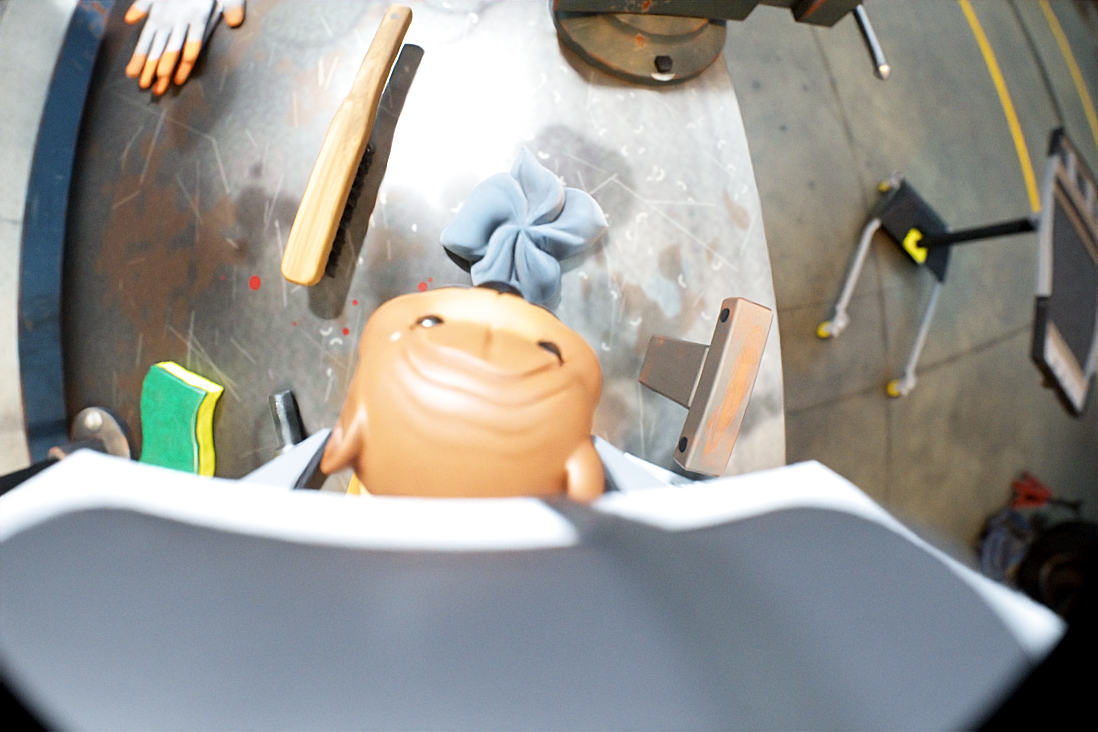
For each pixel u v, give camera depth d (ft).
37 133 0.856
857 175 4.432
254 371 0.973
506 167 1.086
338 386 0.983
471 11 1.151
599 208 1.023
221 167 1.042
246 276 1.006
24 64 0.808
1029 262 4.551
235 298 0.996
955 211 4.513
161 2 1.031
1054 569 3.034
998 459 4.020
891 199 4.081
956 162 4.646
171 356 0.960
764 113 4.446
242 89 1.078
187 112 1.059
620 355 1.035
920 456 3.966
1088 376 1.738
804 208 4.306
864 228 4.334
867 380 4.066
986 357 4.232
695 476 0.999
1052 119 5.199
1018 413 4.150
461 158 1.083
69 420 0.898
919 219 3.924
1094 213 2.027
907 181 4.496
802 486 0.168
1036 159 4.923
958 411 4.086
